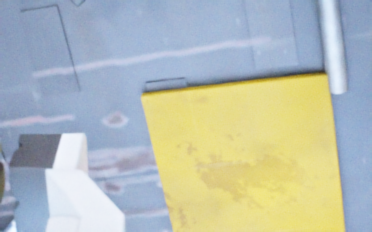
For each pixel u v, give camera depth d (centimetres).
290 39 34.0
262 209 38.1
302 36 34.0
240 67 35.3
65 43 36.2
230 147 36.7
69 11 35.5
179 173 37.9
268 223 38.4
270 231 38.6
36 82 37.7
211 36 34.8
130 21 35.2
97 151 39.0
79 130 38.6
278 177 37.0
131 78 36.6
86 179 13.4
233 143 36.6
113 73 36.6
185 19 34.6
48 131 38.9
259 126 35.9
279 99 35.0
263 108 35.4
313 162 36.3
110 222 12.0
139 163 38.6
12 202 41.7
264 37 34.2
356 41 33.6
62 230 11.8
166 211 39.8
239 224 38.8
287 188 37.2
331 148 35.7
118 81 36.8
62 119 38.4
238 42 34.7
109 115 37.8
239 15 34.1
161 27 35.1
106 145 38.7
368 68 34.1
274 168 36.8
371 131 35.6
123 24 35.3
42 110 38.4
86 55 36.4
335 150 35.7
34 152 14.3
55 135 14.9
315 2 33.1
